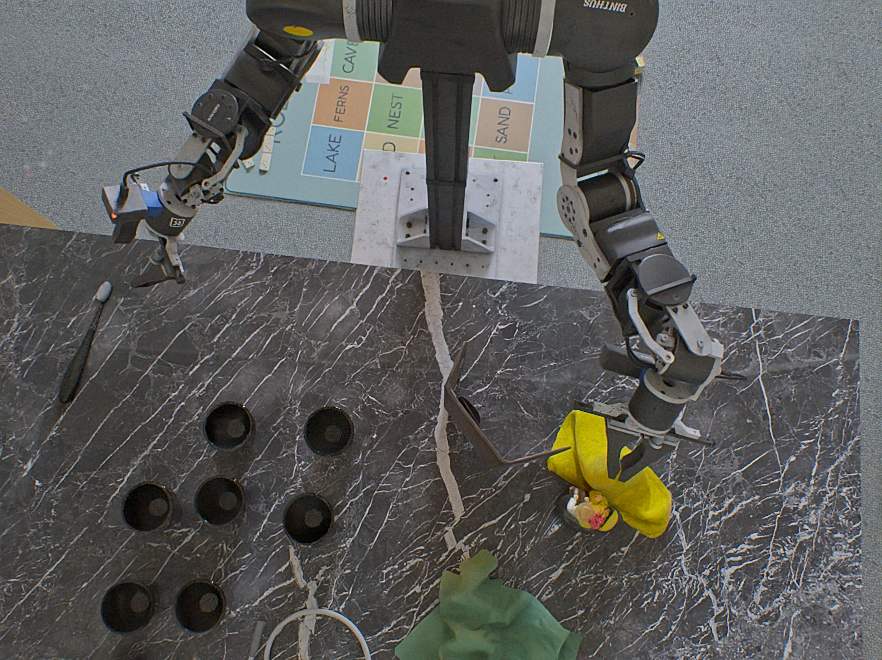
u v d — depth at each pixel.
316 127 1.976
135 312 1.091
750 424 1.067
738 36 2.060
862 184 1.966
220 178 0.901
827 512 1.041
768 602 1.013
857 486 1.049
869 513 1.776
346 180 1.944
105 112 1.982
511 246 1.415
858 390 1.080
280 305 1.096
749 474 1.051
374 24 0.715
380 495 1.037
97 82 2.001
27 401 1.060
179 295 1.097
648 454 0.879
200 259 1.110
